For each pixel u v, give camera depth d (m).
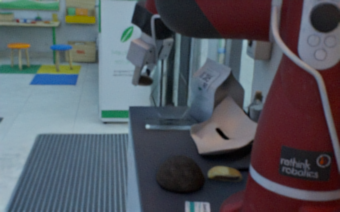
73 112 3.925
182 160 0.719
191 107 1.084
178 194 0.702
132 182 0.938
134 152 0.865
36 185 2.598
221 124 0.939
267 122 0.559
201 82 1.011
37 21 5.829
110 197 2.501
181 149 0.879
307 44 0.507
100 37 3.435
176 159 0.724
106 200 2.464
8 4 5.895
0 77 5.010
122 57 3.501
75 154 3.049
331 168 0.527
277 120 0.543
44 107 4.029
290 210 0.545
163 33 0.990
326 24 0.489
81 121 3.708
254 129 0.897
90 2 6.023
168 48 1.076
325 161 0.522
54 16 5.909
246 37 0.620
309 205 0.538
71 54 5.879
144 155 0.843
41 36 6.092
